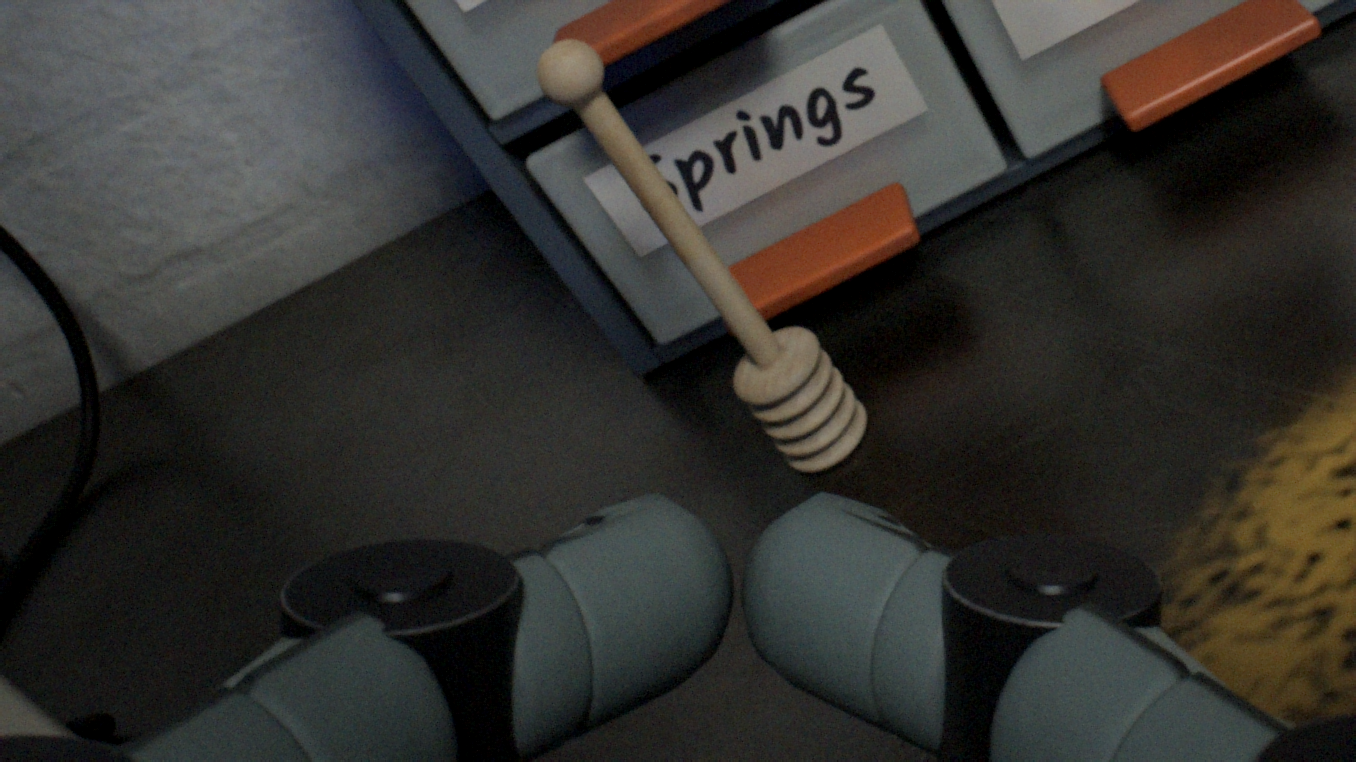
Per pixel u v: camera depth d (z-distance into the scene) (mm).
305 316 459
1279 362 248
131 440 437
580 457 319
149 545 372
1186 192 303
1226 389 248
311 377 417
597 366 350
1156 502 233
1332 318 251
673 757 230
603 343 358
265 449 391
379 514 335
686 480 295
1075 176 327
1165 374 258
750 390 269
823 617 98
